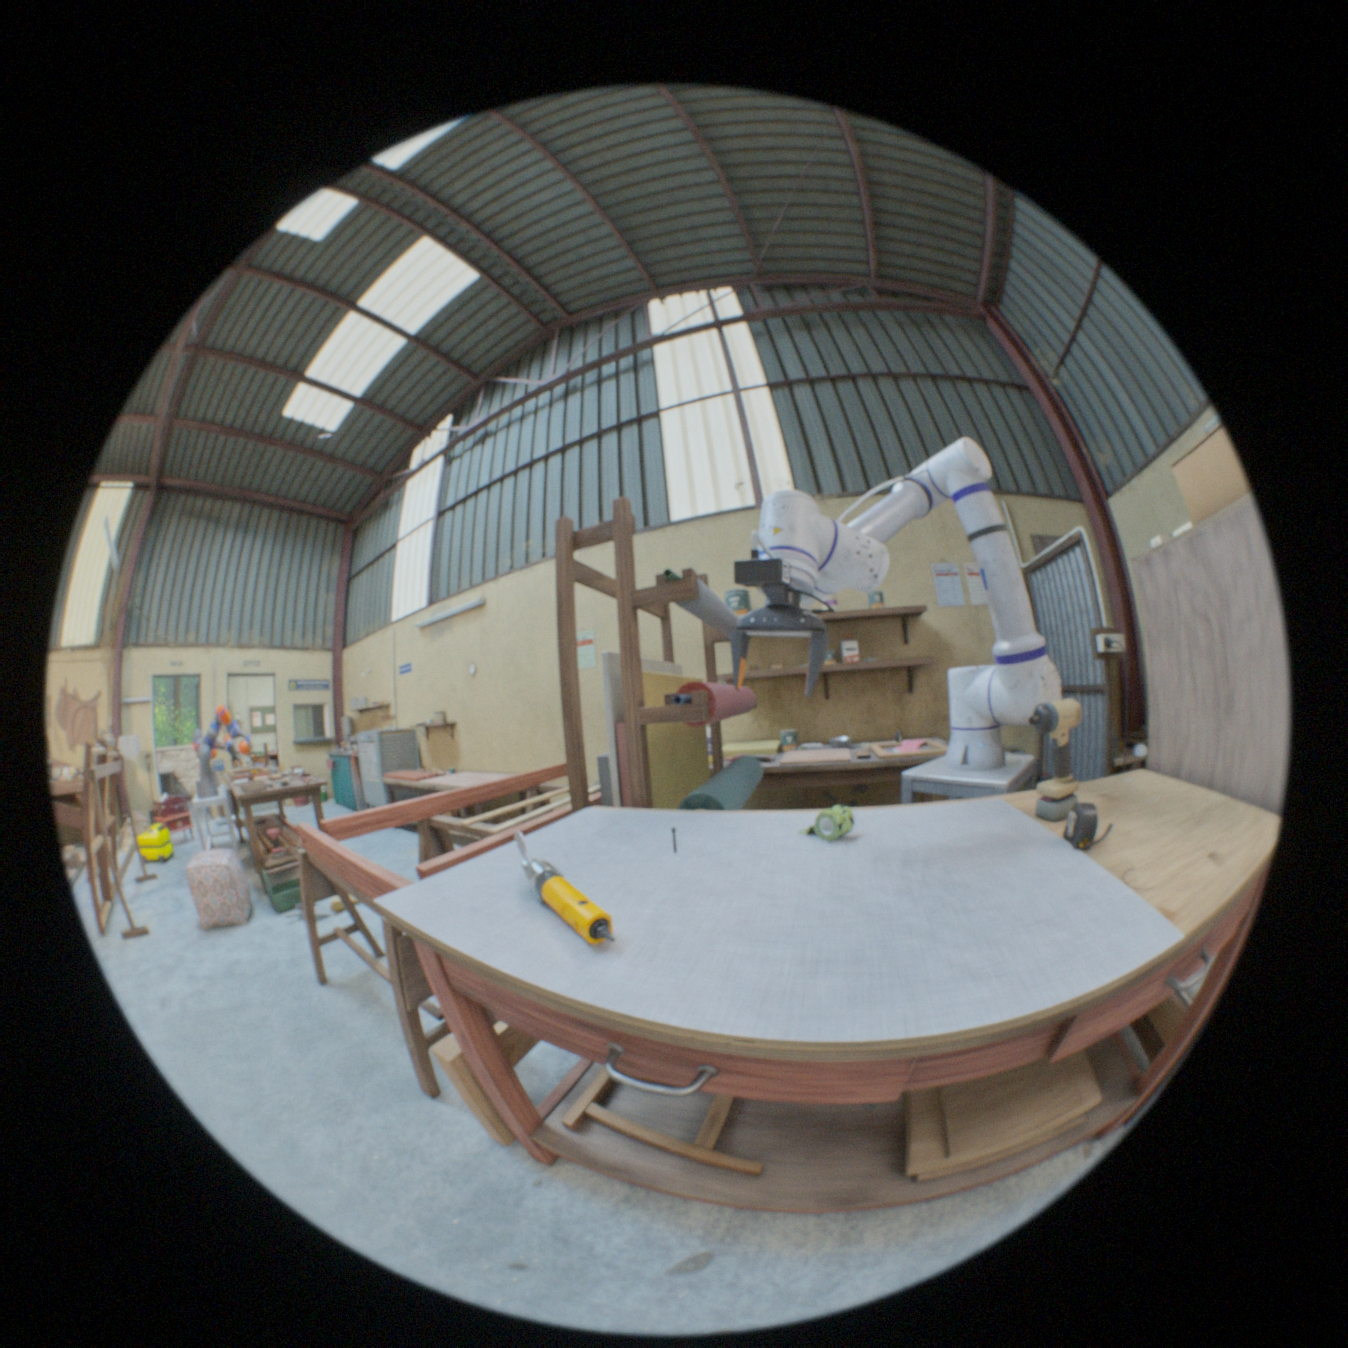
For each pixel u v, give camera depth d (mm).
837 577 600
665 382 2848
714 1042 245
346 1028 738
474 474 3778
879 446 2262
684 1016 260
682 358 2767
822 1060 211
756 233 1591
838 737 2276
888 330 2002
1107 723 1066
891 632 2258
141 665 1421
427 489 4169
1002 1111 224
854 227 1139
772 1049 227
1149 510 797
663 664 1592
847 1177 272
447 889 506
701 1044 250
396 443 4042
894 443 2190
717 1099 558
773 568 459
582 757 1138
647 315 2681
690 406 2775
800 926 382
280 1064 378
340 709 4938
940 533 2065
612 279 2444
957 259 934
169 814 1414
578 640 3121
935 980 232
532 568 3297
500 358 3437
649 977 320
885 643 2278
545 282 2393
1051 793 451
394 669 4252
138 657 1349
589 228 1612
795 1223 228
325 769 4715
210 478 1922
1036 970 178
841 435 2341
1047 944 200
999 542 642
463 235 1308
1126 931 134
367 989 1010
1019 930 243
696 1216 297
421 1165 309
